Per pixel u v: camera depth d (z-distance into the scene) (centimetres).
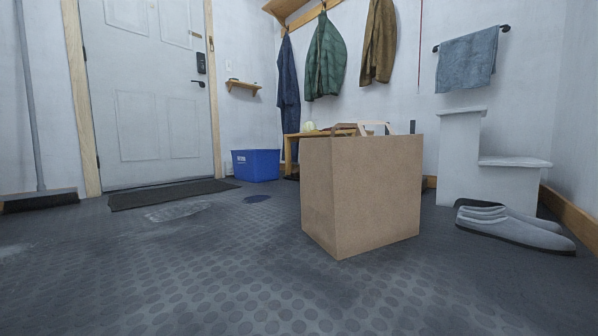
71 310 40.8
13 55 110.1
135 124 150.4
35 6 114.6
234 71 207.5
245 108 219.5
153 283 48.3
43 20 116.9
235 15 204.9
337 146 55.6
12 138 111.3
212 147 195.7
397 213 65.3
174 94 168.8
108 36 137.5
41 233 78.7
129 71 146.6
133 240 71.0
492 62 109.1
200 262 56.6
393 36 146.0
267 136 244.3
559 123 92.9
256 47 225.6
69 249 65.6
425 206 100.5
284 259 57.1
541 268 50.6
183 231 77.5
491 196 87.5
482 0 114.4
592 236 56.9
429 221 81.7
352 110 178.2
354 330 35.0
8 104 109.8
